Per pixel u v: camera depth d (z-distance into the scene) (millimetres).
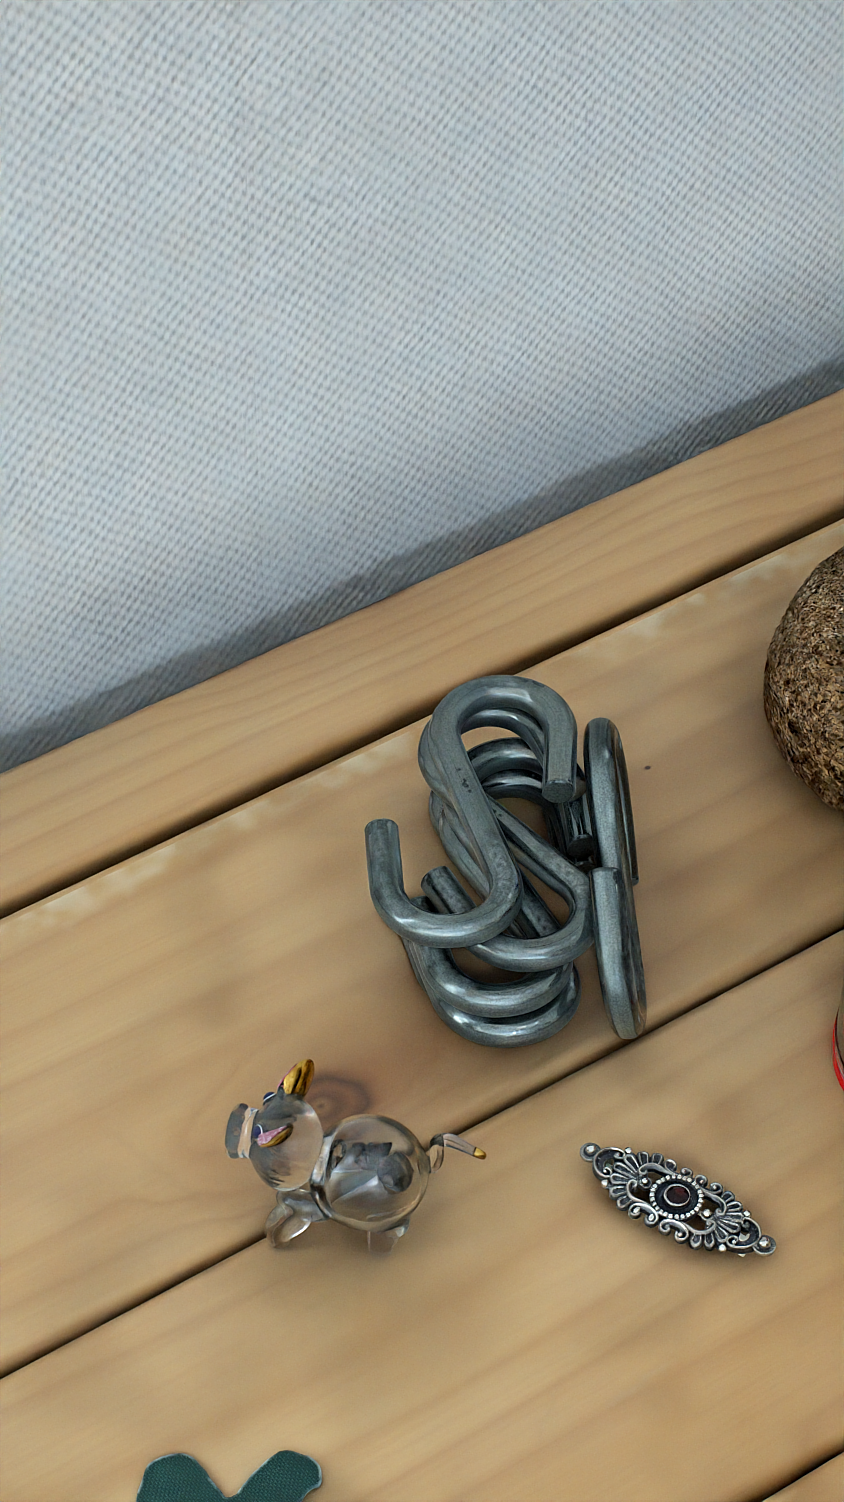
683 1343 735
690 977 804
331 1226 755
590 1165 767
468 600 890
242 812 839
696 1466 714
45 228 774
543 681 870
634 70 853
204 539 872
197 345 826
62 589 854
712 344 942
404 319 863
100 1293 743
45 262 781
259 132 793
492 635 881
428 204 841
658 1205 752
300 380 855
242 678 870
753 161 902
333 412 870
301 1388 727
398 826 836
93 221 781
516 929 796
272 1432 719
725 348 946
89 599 862
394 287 853
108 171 774
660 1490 710
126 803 841
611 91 853
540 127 847
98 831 834
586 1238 753
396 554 921
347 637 880
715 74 872
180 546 869
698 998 803
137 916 816
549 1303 742
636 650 878
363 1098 779
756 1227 748
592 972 805
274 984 802
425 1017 795
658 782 846
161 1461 713
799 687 820
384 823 785
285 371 850
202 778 846
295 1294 743
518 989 771
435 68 813
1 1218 756
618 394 932
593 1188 762
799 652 823
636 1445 718
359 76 800
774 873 826
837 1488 711
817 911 818
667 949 810
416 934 765
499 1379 728
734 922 816
